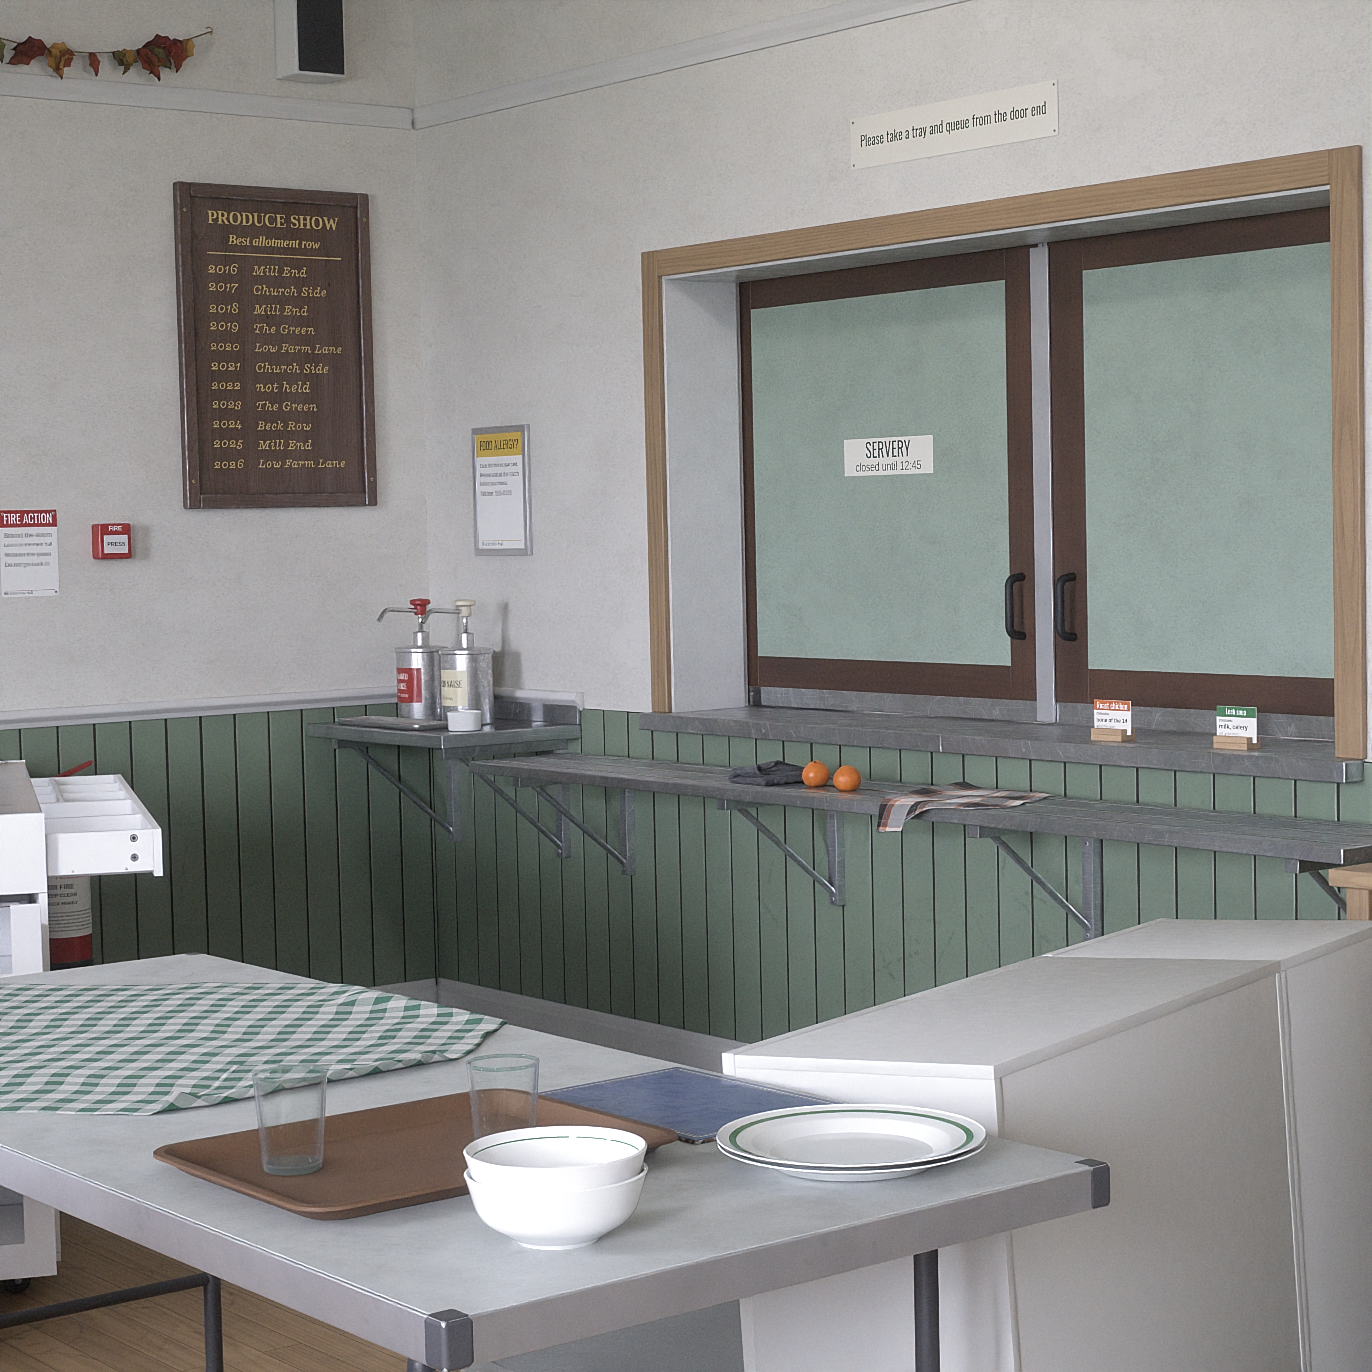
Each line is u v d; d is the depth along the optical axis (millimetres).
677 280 6467
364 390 7139
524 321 6902
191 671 6884
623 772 6109
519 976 7070
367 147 7155
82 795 5593
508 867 7082
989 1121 2864
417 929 7324
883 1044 3046
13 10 6528
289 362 7012
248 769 6987
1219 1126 3312
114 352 6722
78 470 6673
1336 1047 3623
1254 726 5155
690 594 6522
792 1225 2391
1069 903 5504
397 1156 2670
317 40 6925
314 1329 4625
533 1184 2287
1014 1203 2517
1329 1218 3579
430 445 7275
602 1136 2424
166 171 6794
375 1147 2711
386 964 7266
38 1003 3607
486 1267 2278
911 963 5884
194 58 6832
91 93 6645
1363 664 4891
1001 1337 2872
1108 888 5418
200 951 6918
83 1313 4750
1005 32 5519
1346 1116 3641
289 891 7074
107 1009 3550
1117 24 5281
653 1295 2255
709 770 6143
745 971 6334
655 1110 2848
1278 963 3476
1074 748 5396
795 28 5999
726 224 6250
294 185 7022
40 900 4805
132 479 6764
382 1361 4439
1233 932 3785
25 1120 2890
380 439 7209
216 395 6884
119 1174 2637
